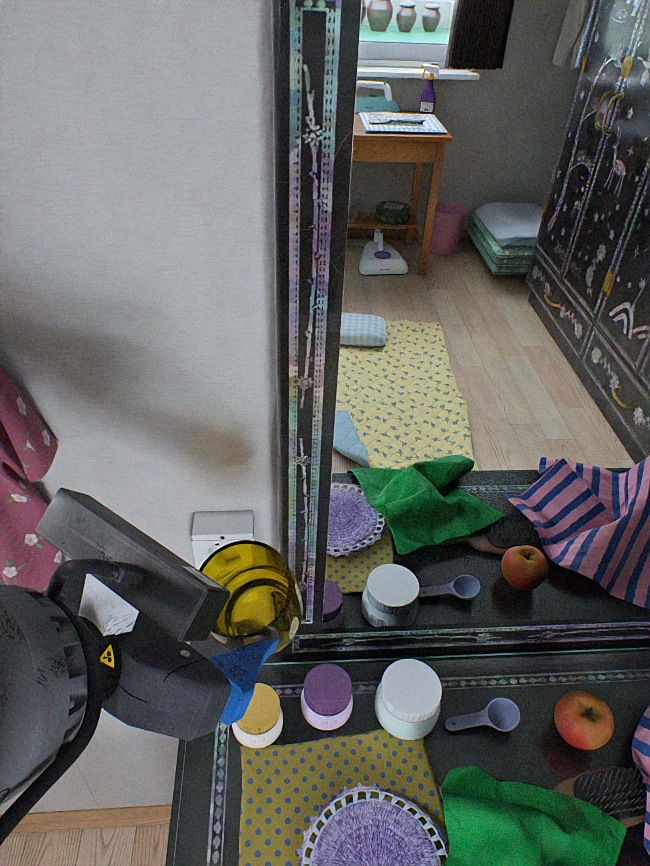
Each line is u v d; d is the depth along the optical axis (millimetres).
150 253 534
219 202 510
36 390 617
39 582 718
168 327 581
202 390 630
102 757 1146
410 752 781
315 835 707
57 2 418
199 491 722
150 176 494
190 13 427
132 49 438
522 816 660
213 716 357
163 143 479
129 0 420
